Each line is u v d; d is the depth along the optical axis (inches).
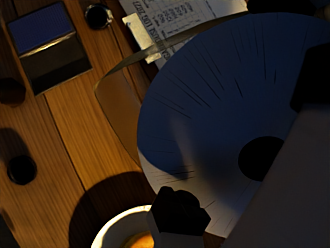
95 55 14.95
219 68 2.63
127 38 15.55
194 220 2.96
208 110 2.92
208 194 3.59
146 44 15.80
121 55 15.54
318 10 54.84
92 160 14.70
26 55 13.29
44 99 13.86
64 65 14.17
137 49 15.76
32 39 13.15
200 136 3.13
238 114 2.83
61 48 14.12
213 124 2.99
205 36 2.50
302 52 2.28
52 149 13.91
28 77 13.24
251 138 2.94
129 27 15.04
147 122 3.24
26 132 13.41
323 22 2.06
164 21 16.38
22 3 13.36
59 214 13.86
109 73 3.40
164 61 16.27
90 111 14.76
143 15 15.88
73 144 14.35
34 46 13.27
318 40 2.17
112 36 15.35
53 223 13.70
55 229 13.71
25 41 13.00
